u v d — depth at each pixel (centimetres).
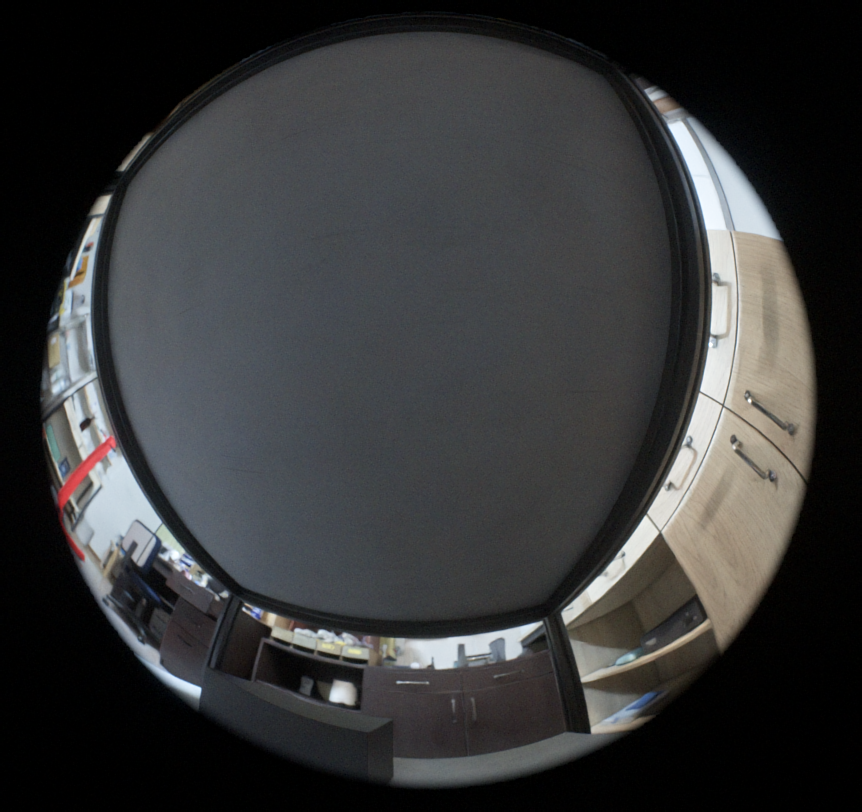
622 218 14.6
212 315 17.9
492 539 31.2
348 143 12.3
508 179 14.3
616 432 24.6
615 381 21.9
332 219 15.6
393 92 9.2
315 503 27.7
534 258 17.3
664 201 11.8
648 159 9.5
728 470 15.1
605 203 14.2
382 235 16.5
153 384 20.2
